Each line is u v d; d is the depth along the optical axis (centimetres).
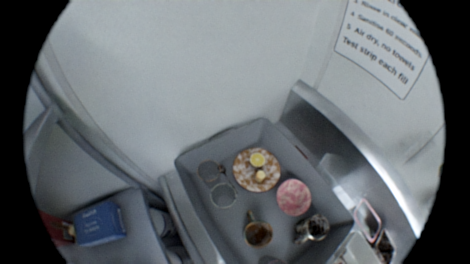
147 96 26.3
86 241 18.7
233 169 50.4
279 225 39.3
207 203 44.0
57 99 11.6
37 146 5.7
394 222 21.6
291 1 24.6
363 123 35.0
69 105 14.5
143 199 38.5
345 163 42.5
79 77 13.5
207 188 47.5
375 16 15.2
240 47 30.2
